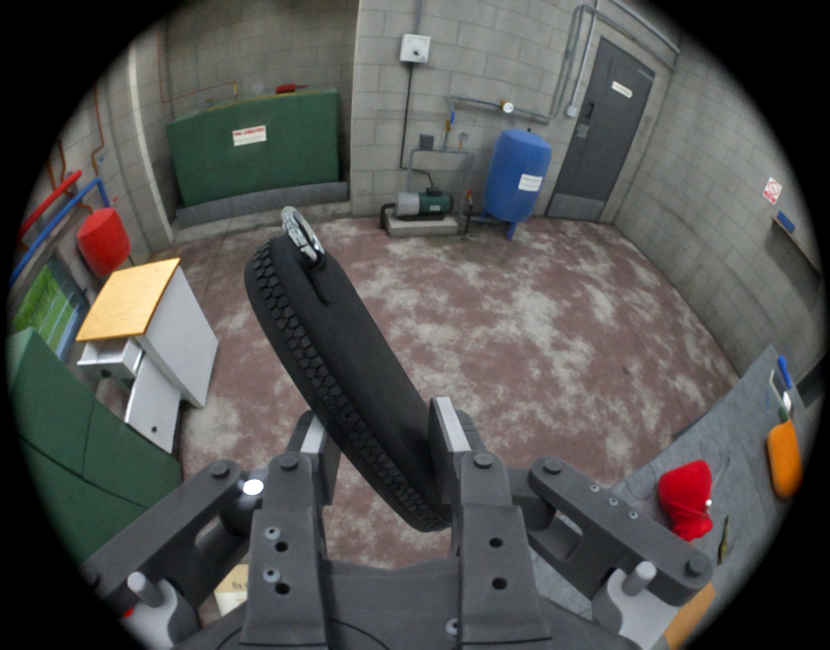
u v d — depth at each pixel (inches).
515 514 2.03
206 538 2.29
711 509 12.97
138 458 27.46
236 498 2.39
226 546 2.28
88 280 42.60
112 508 18.59
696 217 79.32
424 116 72.51
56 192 23.41
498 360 63.18
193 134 64.30
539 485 2.67
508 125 79.24
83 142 28.94
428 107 70.45
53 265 30.53
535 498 2.68
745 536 10.54
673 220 90.80
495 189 83.49
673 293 94.93
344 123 104.30
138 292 34.71
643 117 78.65
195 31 45.31
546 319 73.22
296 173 89.51
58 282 33.78
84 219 38.07
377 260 80.19
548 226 108.28
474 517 2.03
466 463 2.96
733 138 48.63
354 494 43.09
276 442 46.54
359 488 43.83
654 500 14.00
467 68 62.18
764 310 56.84
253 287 3.23
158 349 34.56
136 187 56.67
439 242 89.23
